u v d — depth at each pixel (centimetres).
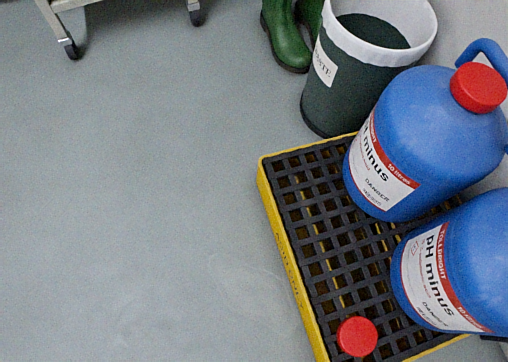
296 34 97.7
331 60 67.9
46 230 79.9
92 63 99.8
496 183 63.9
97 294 74.9
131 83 97.1
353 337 59.4
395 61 60.1
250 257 79.5
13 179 84.6
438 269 47.7
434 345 61.0
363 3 72.6
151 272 77.3
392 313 63.2
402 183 53.4
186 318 73.9
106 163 87.2
